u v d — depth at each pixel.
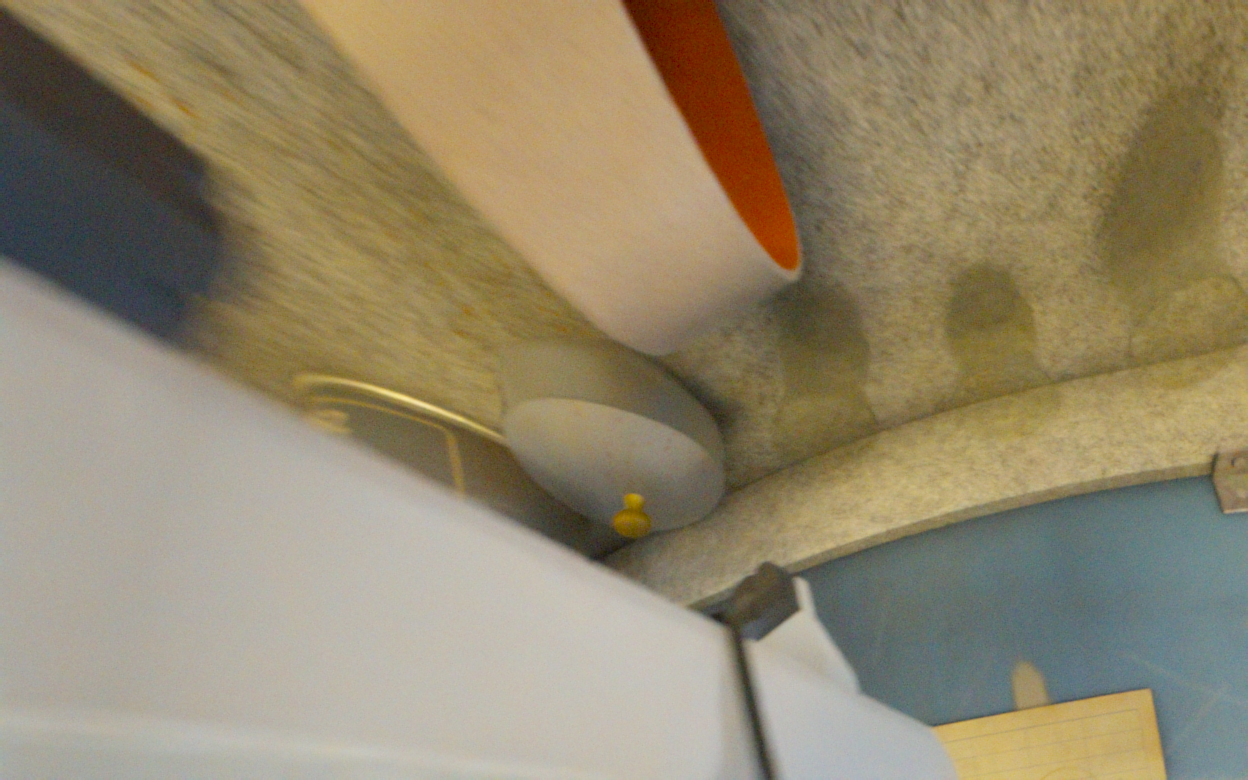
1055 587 0.318
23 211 0.058
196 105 0.194
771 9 0.164
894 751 0.133
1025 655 0.319
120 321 0.062
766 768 0.075
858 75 0.172
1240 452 0.268
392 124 0.187
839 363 0.265
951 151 0.186
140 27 0.186
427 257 0.211
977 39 0.170
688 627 0.079
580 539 0.307
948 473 0.316
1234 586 0.293
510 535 0.054
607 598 0.064
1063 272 0.228
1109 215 0.209
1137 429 0.290
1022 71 0.175
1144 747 0.295
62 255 0.059
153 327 0.062
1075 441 0.299
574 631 0.057
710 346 0.238
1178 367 0.286
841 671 0.142
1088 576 0.314
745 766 0.081
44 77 0.057
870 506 0.327
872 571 0.347
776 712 0.094
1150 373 0.290
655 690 0.068
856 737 0.118
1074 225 0.210
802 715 0.102
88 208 0.057
